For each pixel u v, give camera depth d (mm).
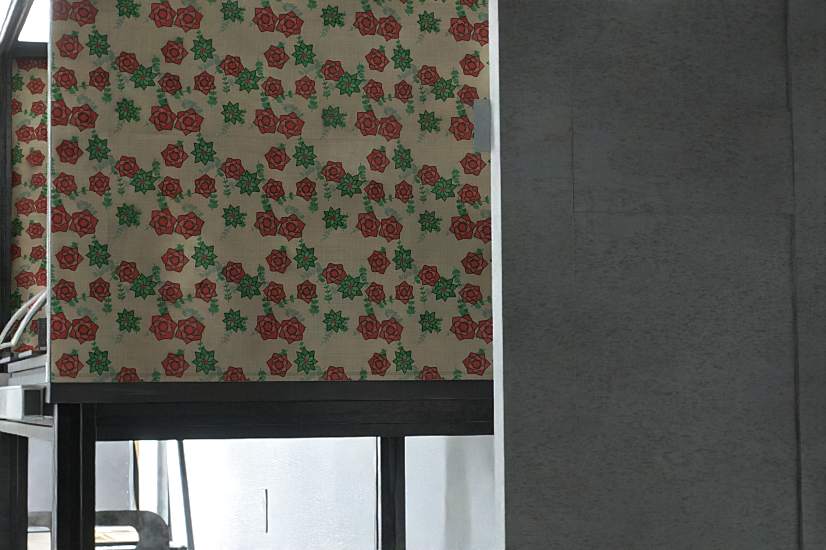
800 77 2090
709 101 2075
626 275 2041
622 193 2037
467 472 3260
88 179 2278
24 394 2309
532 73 2025
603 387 2026
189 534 5174
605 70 2052
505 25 2023
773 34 2097
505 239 2006
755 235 2075
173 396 2309
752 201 2068
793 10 2094
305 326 2351
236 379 2304
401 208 2402
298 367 2345
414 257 2407
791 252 2083
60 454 2272
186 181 2318
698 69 2075
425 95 2422
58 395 2267
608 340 2031
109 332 2269
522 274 2007
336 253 2360
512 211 2010
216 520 5412
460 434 2427
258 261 2331
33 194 3322
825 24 2101
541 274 2012
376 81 2392
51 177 2261
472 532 3231
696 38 2077
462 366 2410
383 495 3402
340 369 2350
